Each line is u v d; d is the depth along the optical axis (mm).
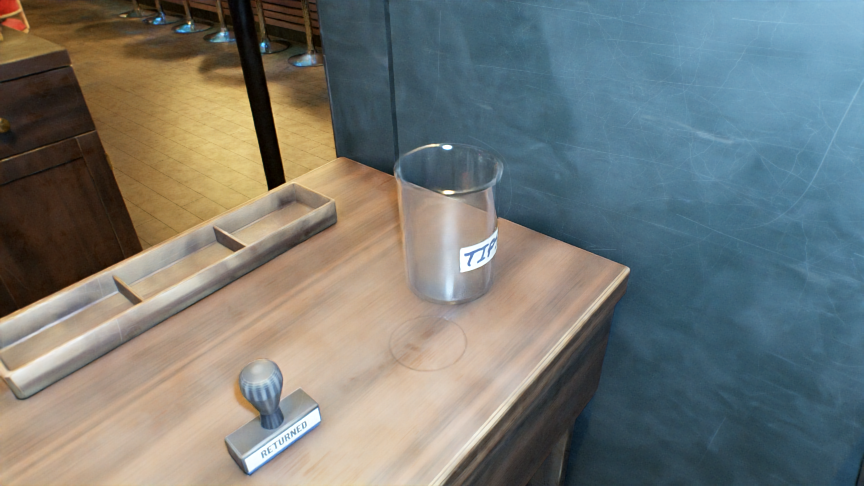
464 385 436
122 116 3444
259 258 567
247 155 2935
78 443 402
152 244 2272
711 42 429
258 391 352
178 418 418
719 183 473
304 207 659
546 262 564
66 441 404
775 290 483
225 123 3304
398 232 616
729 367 546
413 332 486
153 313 496
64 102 1405
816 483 542
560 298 518
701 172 478
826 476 531
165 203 2544
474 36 565
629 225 547
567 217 592
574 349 499
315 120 3302
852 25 370
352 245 598
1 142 1333
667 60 455
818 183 425
